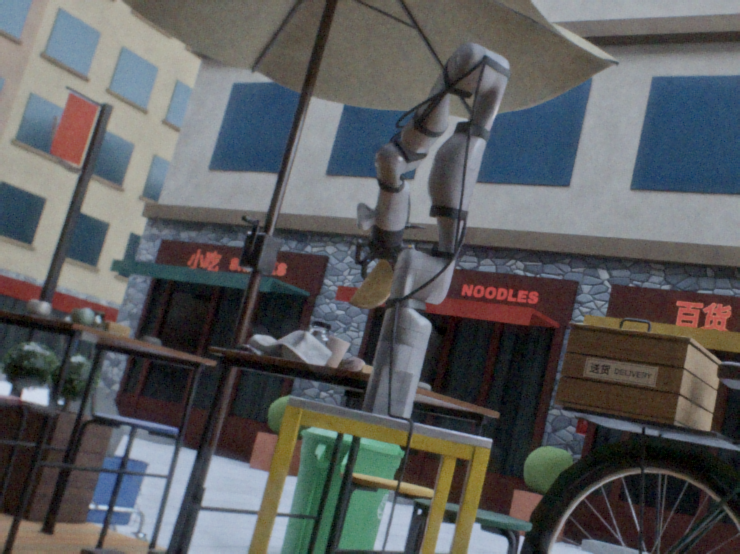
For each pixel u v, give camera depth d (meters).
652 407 2.198
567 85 3.232
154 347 2.870
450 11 3.233
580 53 3.130
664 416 2.179
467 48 1.689
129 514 4.180
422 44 3.534
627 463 2.339
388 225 2.006
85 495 3.554
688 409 2.254
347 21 3.459
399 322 1.663
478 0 3.112
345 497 2.065
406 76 3.707
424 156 1.927
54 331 2.667
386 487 2.648
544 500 2.427
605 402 2.253
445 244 1.715
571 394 2.298
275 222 2.867
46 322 2.649
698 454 2.284
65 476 3.207
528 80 3.311
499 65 1.710
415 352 1.668
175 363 3.123
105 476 4.074
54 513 3.183
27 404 3.516
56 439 3.418
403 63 3.647
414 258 1.684
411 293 1.637
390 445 4.895
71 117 4.000
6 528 3.113
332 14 2.996
